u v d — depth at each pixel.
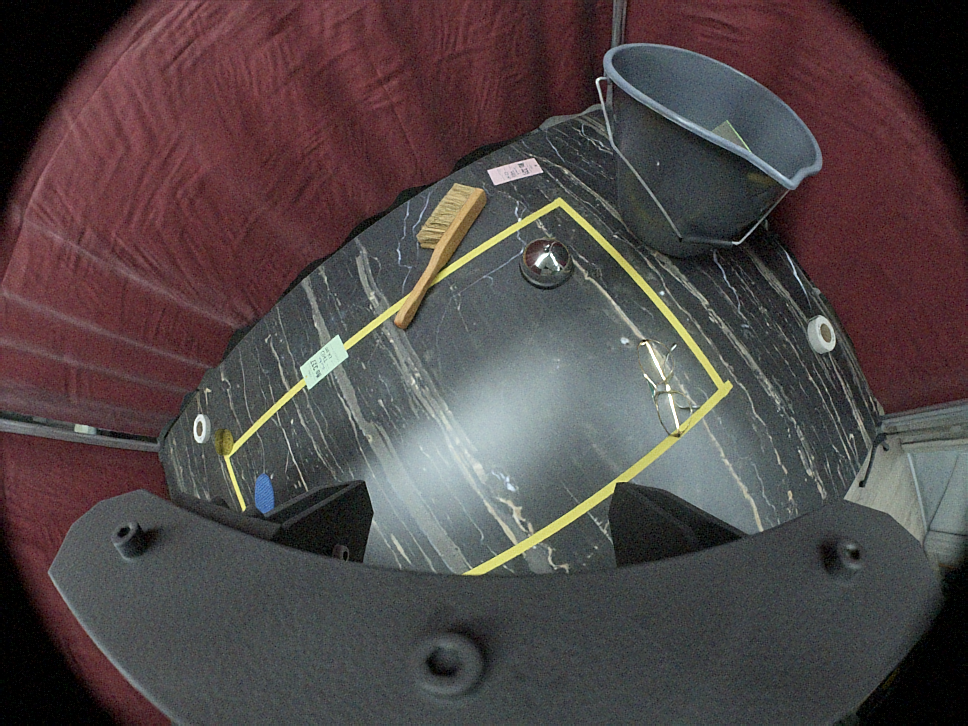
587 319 0.443
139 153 0.157
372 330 0.496
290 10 0.147
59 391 0.210
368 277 0.524
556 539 0.381
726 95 0.256
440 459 0.431
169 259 0.305
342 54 0.250
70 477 0.226
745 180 0.210
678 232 0.337
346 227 0.545
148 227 0.240
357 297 0.518
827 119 0.162
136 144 0.144
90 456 0.308
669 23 0.259
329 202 0.475
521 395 0.434
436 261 0.471
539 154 0.535
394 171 0.512
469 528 0.403
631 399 0.407
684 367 0.403
